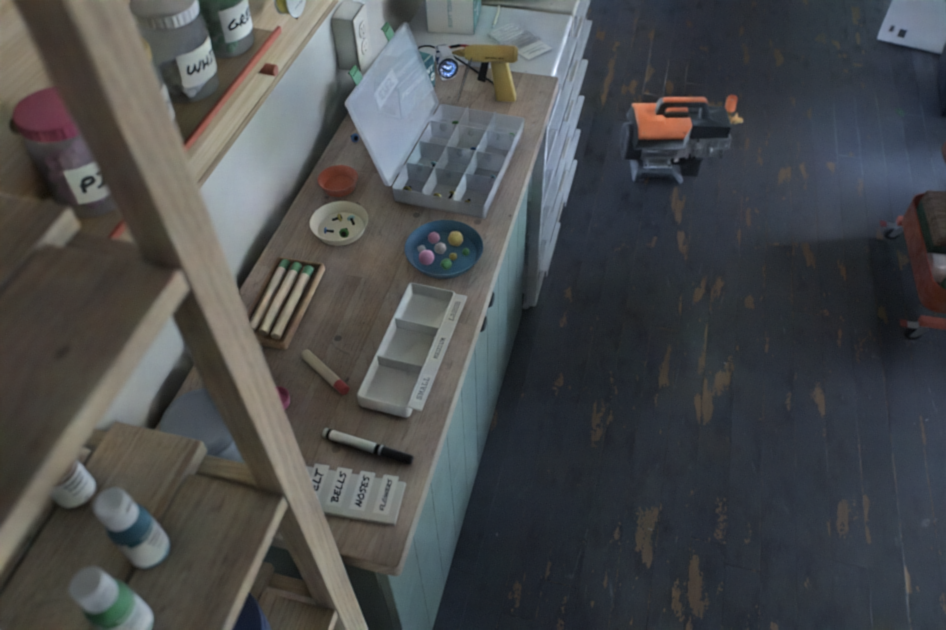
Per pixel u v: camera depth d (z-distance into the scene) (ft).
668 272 8.030
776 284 7.891
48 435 1.363
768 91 10.110
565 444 6.720
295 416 3.666
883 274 7.952
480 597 5.868
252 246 4.499
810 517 6.236
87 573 1.938
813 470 6.510
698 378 7.149
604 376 7.183
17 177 2.541
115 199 1.510
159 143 1.463
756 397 6.998
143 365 3.647
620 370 7.225
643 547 6.100
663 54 10.730
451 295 4.065
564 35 6.007
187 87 2.977
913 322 7.287
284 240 4.451
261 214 4.537
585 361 7.301
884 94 10.011
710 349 7.365
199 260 1.677
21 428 1.373
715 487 6.425
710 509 6.298
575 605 5.817
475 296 4.141
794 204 8.672
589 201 8.772
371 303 4.123
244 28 3.202
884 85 10.142
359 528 3.291
